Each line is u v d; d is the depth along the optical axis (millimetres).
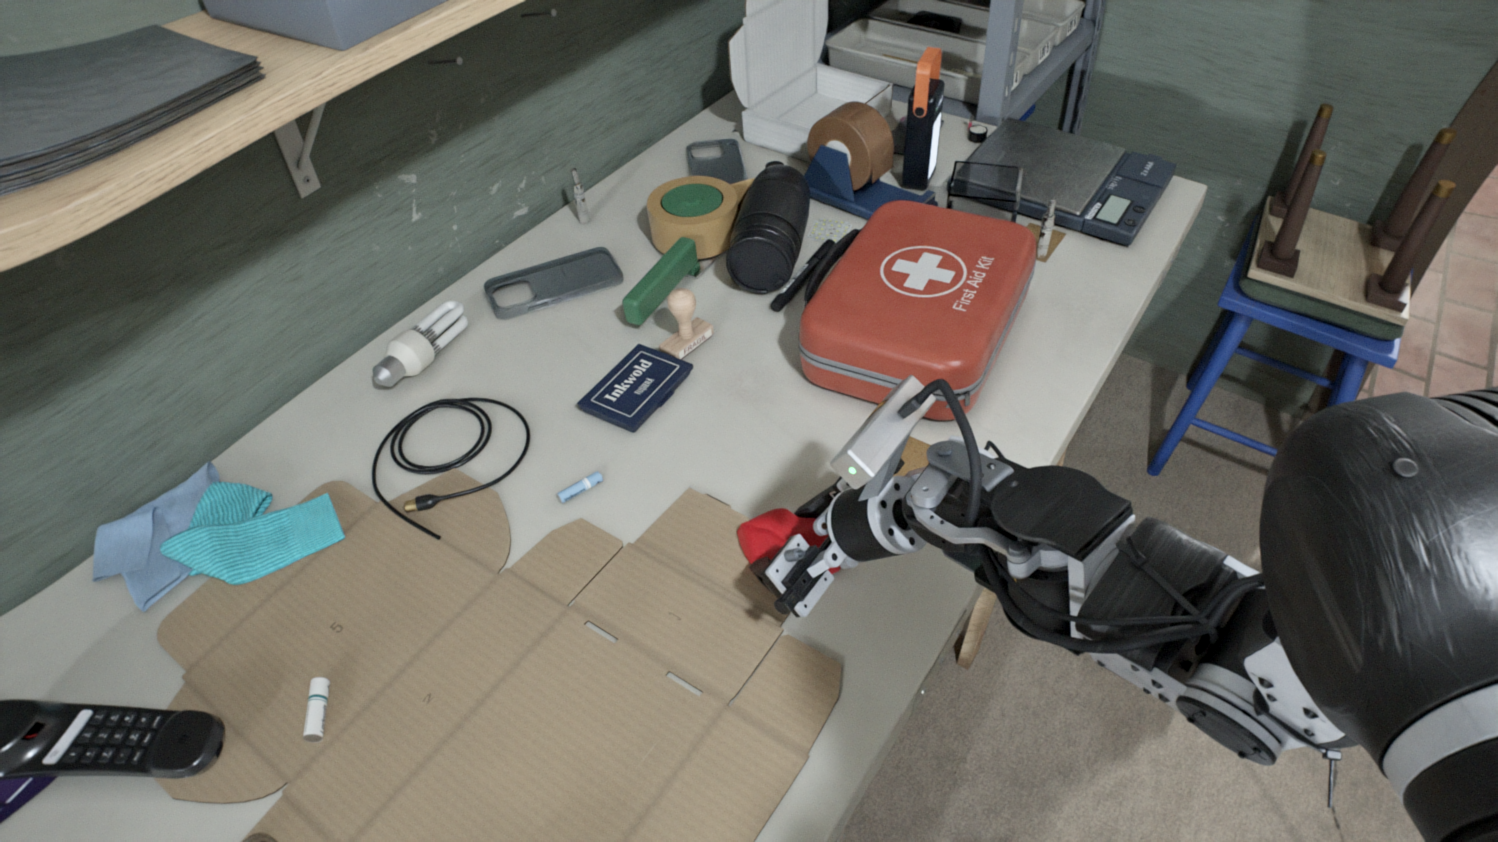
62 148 501
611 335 968
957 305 848
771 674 674
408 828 600
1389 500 211
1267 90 1499
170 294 778
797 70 1282
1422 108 1374
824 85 1327
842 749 634
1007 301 858
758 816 601
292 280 887
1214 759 1366
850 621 707
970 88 1330
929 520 547
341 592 741
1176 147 1667
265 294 867
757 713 653
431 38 646
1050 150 1152
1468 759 192
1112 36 1603
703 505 792
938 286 871
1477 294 2151
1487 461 206
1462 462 208
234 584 745
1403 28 1325
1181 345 1934
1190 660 462
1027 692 1467
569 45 1081
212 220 787
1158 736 1400
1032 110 1696
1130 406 1917
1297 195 1322
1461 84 1331
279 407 931
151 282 758
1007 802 1341
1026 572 512
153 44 607
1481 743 191
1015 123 1205
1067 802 1336
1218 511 1709
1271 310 1433
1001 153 1150
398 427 874
